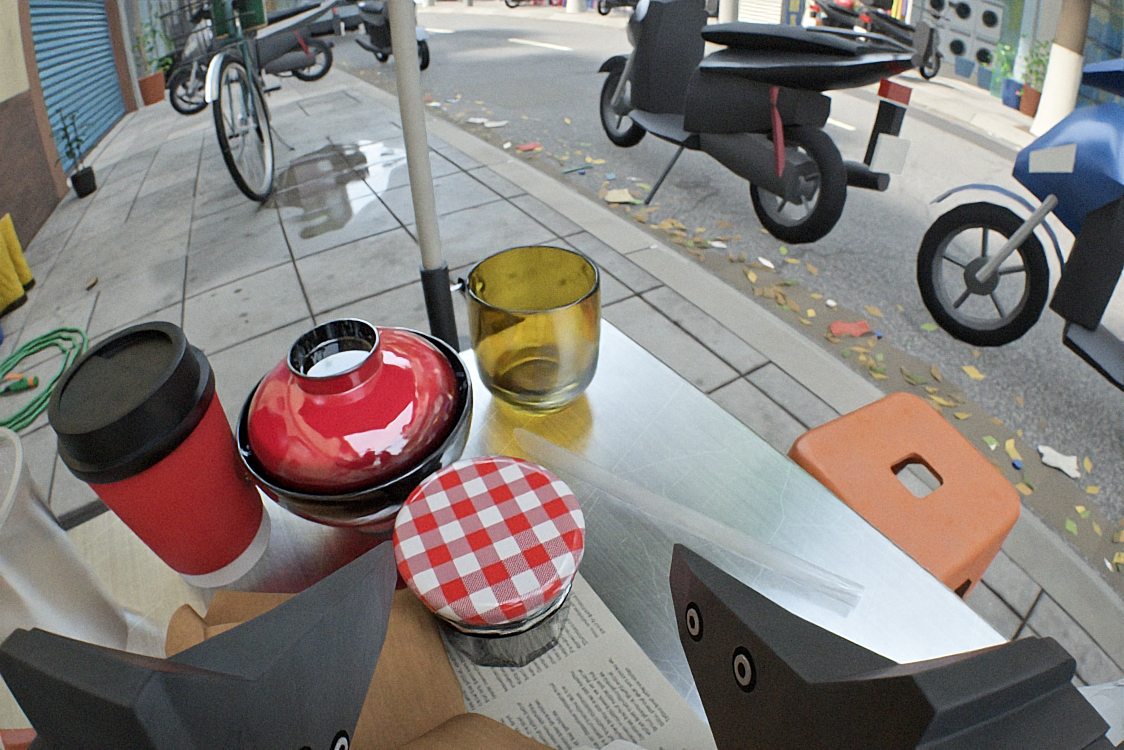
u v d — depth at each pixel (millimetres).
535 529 199
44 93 2675
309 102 3854
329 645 82
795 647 75
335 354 248
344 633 88
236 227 1958
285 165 2537
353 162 2469
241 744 55
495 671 223
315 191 2192
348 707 87
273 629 75
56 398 179
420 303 1470
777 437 1078
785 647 75
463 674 222
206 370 218
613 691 216
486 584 181
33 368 1289
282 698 66
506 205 1962
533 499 209
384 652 202
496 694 215
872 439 622
